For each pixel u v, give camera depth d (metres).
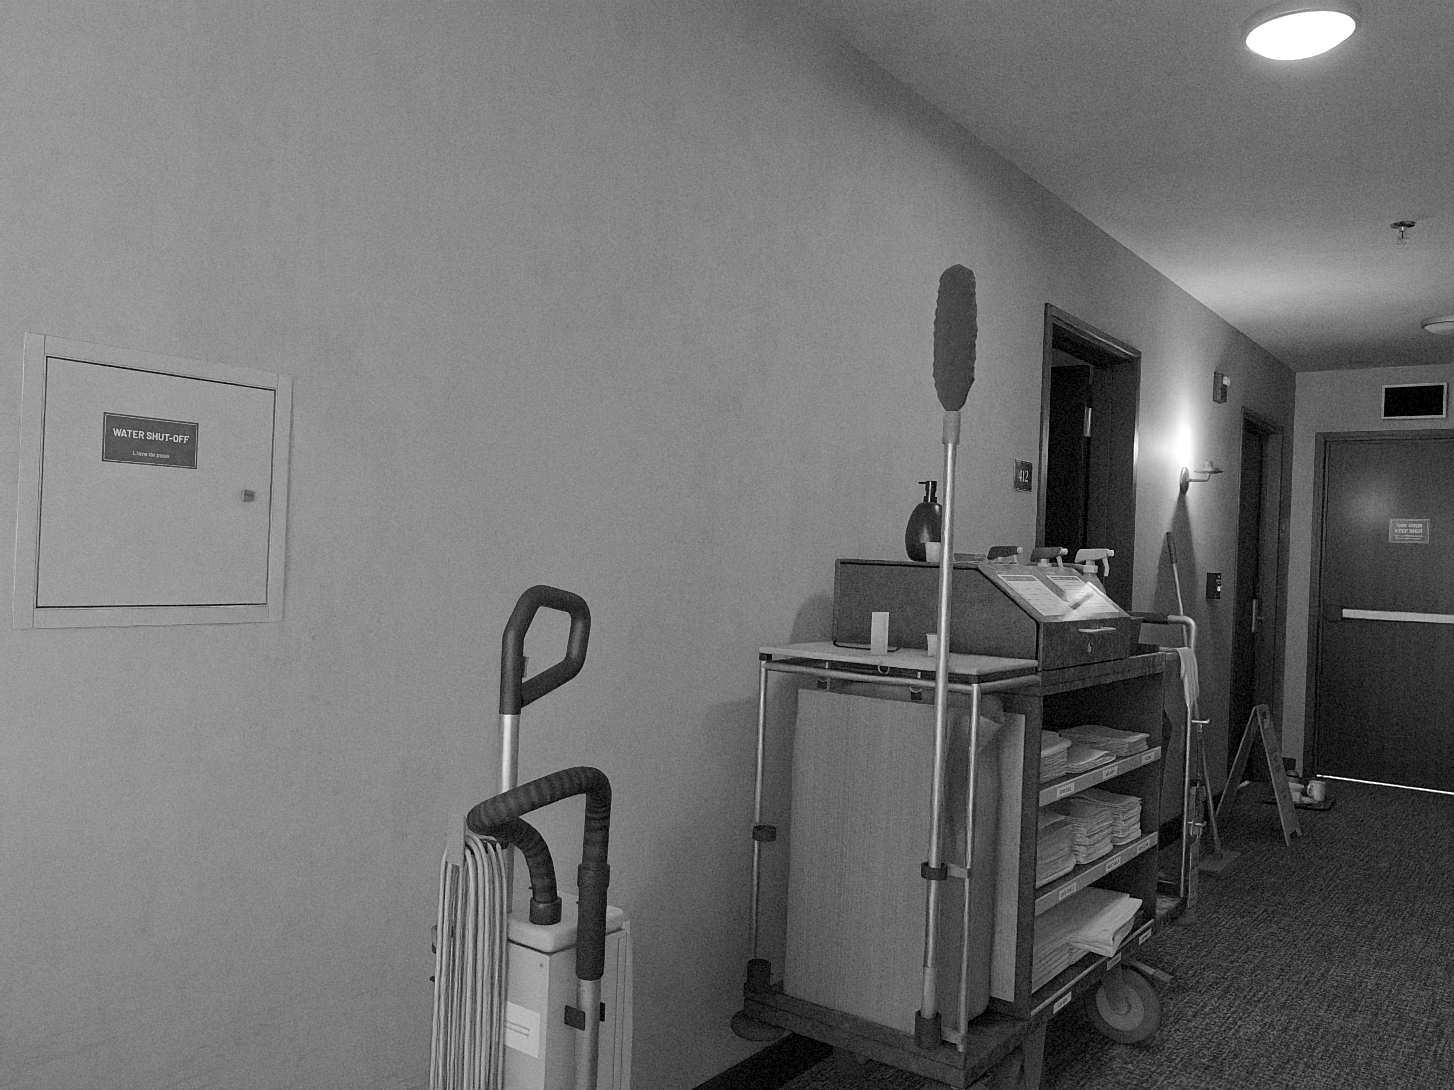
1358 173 3.496
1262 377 6.283
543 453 1.985
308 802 1.638
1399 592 6.709
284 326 1.586
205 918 1.520
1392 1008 3.254
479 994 1.536
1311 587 6.899
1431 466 6.629
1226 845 5.110
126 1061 1.442
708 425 2.354
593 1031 1.549
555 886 1.579
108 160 1.392
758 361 2.488
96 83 1.378
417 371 1.767
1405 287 4.843
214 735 1.522
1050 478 4.668
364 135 1.679
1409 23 2.539
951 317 2.077
